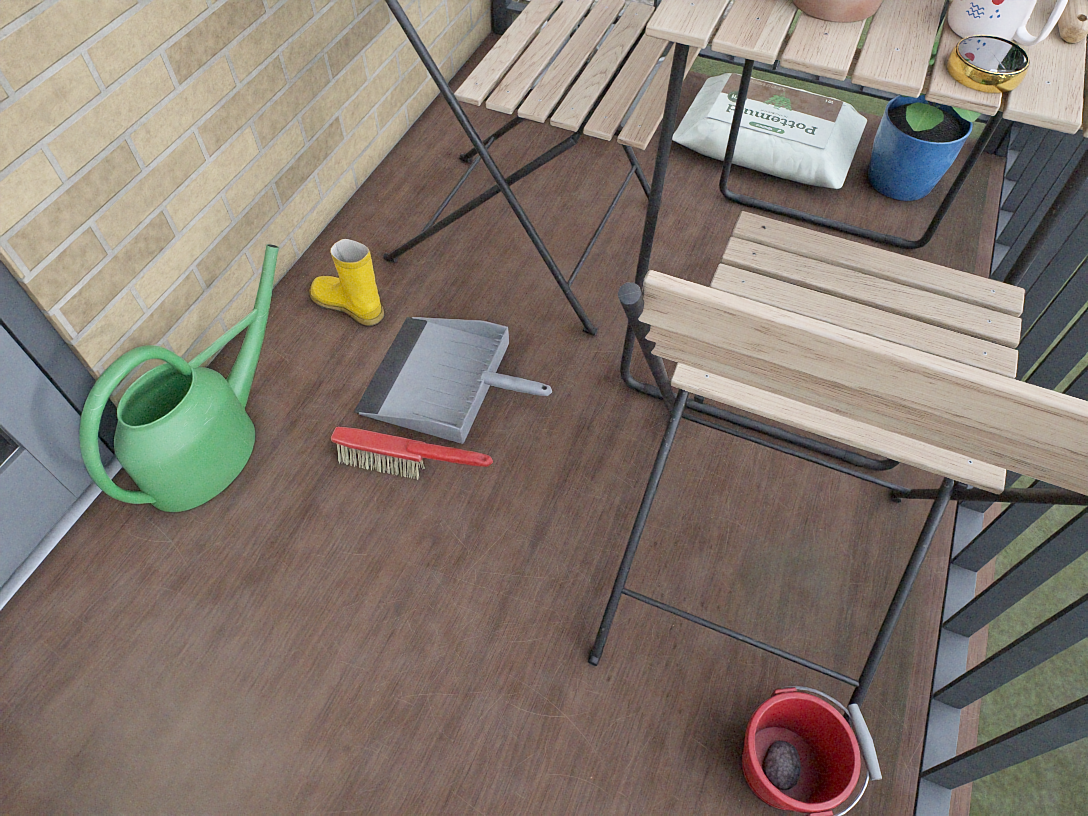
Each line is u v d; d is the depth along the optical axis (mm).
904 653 1186
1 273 1050
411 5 1738
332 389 1461
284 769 1090
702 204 1758
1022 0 828
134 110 1145
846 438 873
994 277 1518
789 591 1241
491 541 1287
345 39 1556
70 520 1301
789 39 878
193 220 1329
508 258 1658
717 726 1125
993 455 626
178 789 1075
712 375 921
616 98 1230
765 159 1761
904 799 1072
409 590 1239
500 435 1405
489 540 1288
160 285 1307
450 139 1885
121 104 1121
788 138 1741
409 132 1900
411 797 1071
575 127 1192
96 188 1128
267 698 1144
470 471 1363
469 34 2039
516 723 1126
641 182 1699
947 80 833
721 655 1183
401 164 1831
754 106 1808
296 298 1590
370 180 1798
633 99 1234
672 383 920
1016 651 892
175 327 1374
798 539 1292
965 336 957
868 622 1213
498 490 1342
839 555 1277
